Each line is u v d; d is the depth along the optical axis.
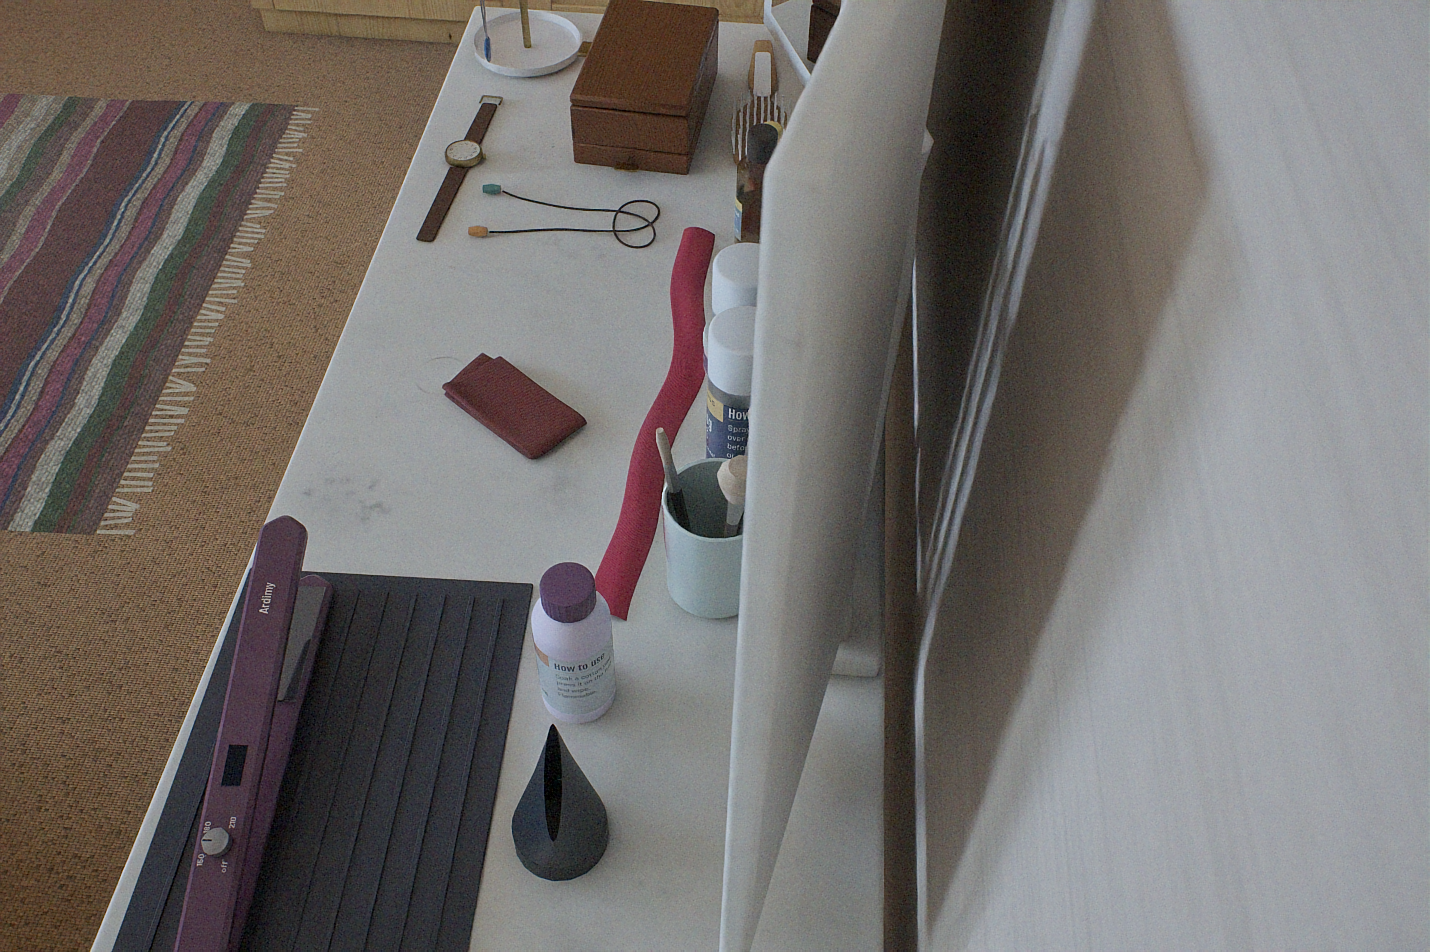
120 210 2.380
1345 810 0.231
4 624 1.787
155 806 0.796
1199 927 0.299
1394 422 0.224
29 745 1.667
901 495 1.052
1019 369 0.579
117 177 2.445
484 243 1.154
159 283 2.249
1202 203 0.339
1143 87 0.407
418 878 0.765
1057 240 0.519
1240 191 0.311
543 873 0.764
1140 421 0.380
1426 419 0.213
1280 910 0.255
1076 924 0.407
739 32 1.394
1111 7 0.458
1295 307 0.272
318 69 2.704
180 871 0.766
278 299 2.234
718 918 0.756
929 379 0.922
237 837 0.737
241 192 2.421
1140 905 0.344
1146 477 0.370
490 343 1.070
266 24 2.784
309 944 0.739
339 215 2.387
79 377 2.097
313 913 0.751
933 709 0.767
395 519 0.947
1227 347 0.311
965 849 0.619
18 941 1.501
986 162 0.729
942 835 0.694
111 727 1.686
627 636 0.883
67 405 2.056
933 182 0.999
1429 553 0.209
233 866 0.729
